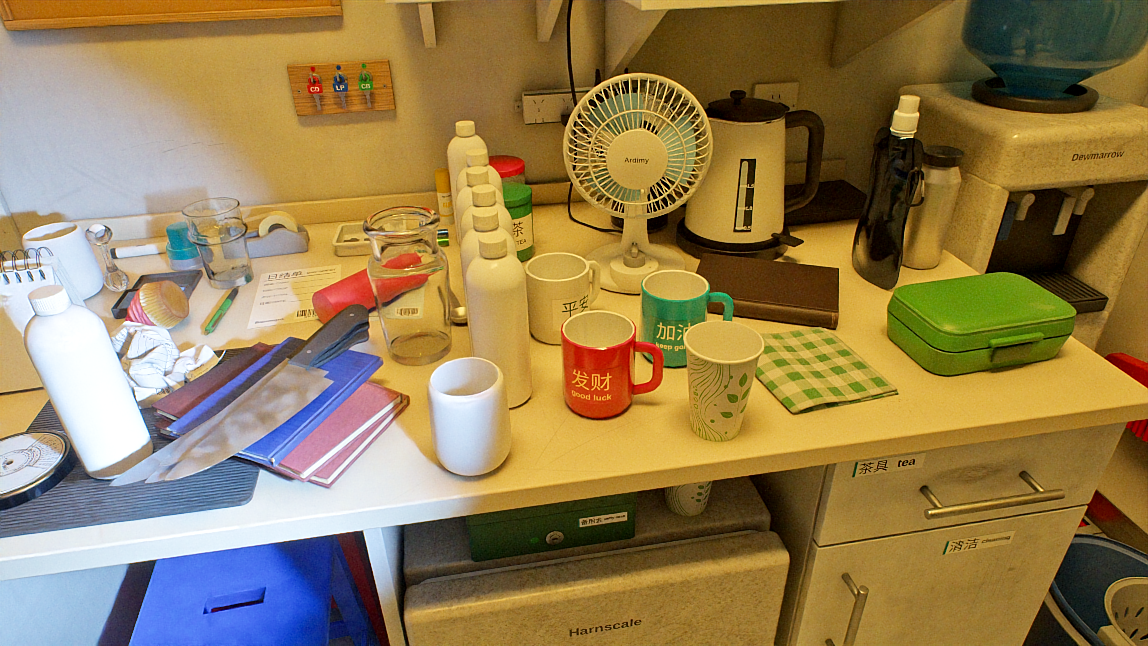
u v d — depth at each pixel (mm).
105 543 664
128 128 1178
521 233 1118
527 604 827
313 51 1168
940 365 849
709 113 1124
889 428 780
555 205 1350
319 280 1104
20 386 866
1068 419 802
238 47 1146
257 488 721
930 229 1058
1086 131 1096
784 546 885
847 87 1355
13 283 859
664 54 1266
